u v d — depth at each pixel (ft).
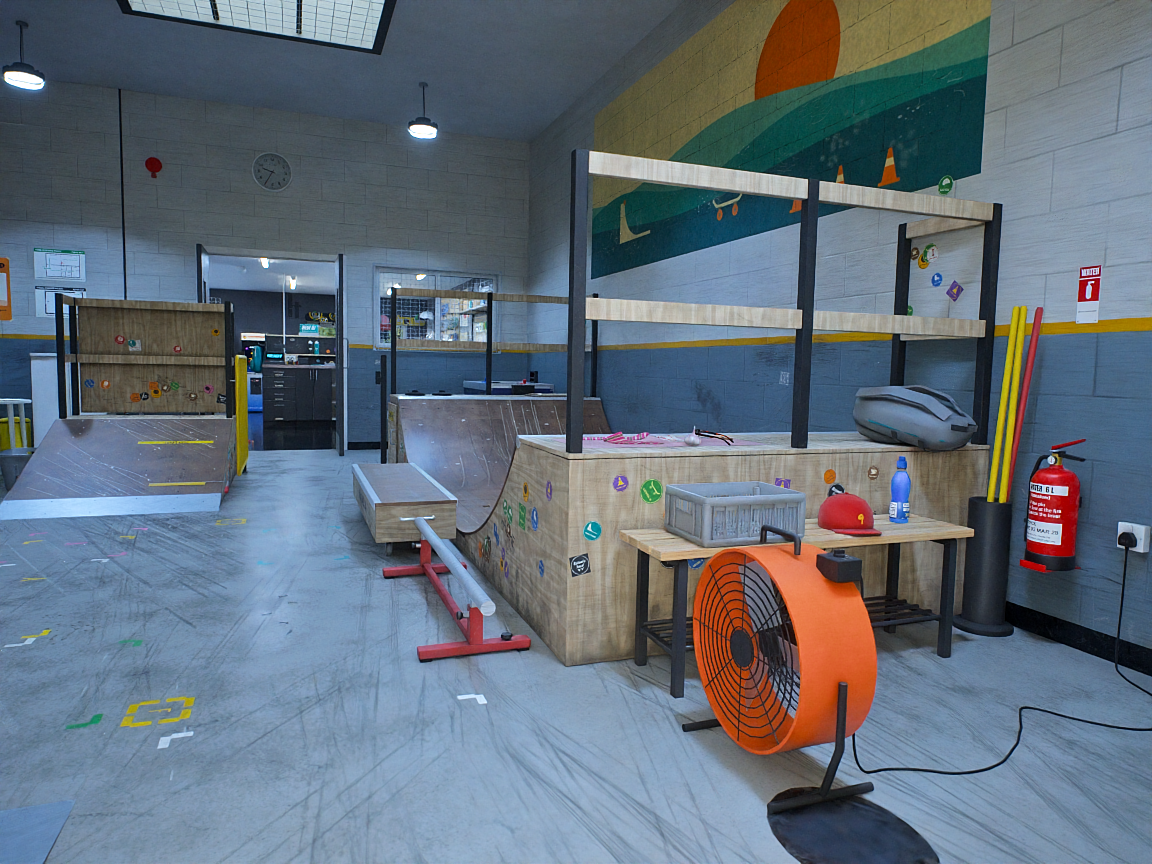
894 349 11.482
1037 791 5.947
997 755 6.499
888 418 9.759
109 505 15.919
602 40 20.262
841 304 12.932
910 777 6.113
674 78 18.451
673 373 18.654
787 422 14.375
